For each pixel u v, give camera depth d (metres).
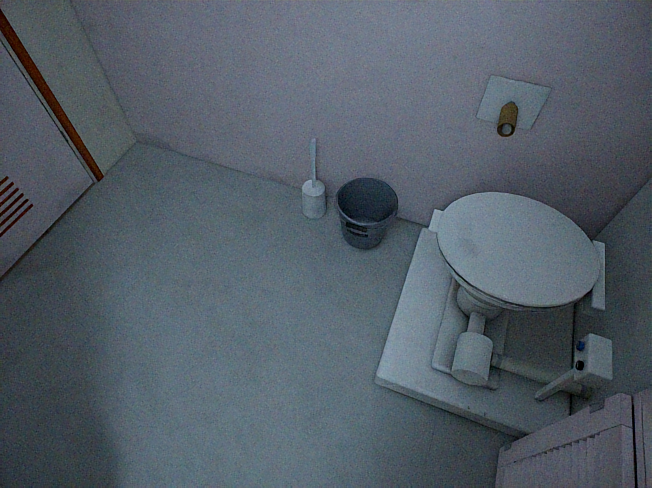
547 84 1.090
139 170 1.882
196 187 1.822
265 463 1.197
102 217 1.723
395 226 1.700
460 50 1.105
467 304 1.297
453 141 1.336
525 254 1.071
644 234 1.117
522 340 1.322
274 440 1.232
